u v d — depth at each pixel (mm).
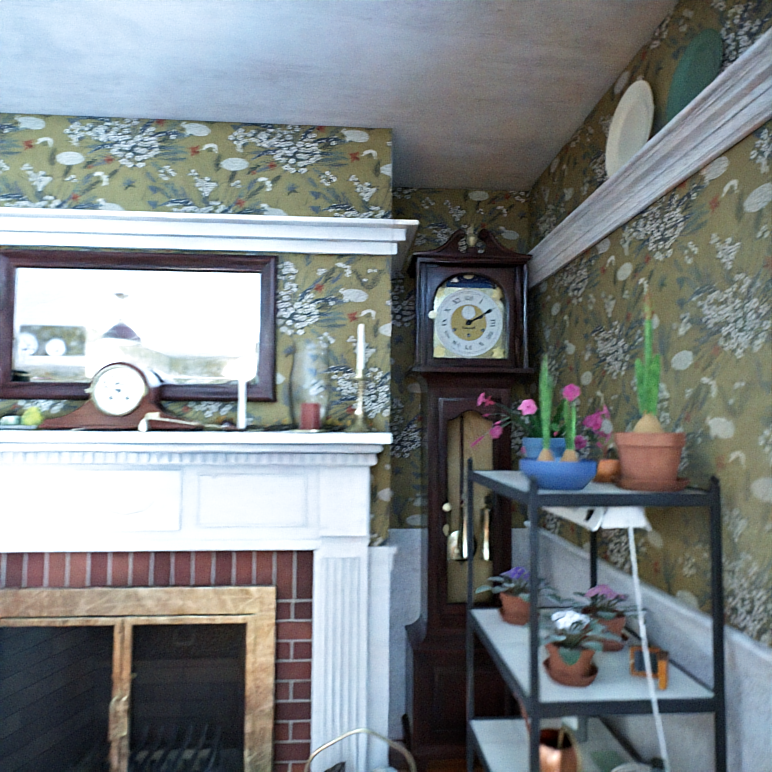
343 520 1896
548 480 1226
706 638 1264
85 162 1967
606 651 1410
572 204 2073
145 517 1857
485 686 2198
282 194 2006
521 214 2577
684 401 1375
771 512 1091
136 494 1852
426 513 2297
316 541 1895
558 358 2194
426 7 1449
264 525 1888
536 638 1141
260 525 1887
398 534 2466
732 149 1213
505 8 1451
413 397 2502
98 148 1973
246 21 1504
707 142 1254
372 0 1426
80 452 1809
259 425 1940
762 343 1120
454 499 2474
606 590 1441
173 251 1971
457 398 2288
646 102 1538
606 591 1438
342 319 1997
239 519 1890
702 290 1310
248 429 1870
